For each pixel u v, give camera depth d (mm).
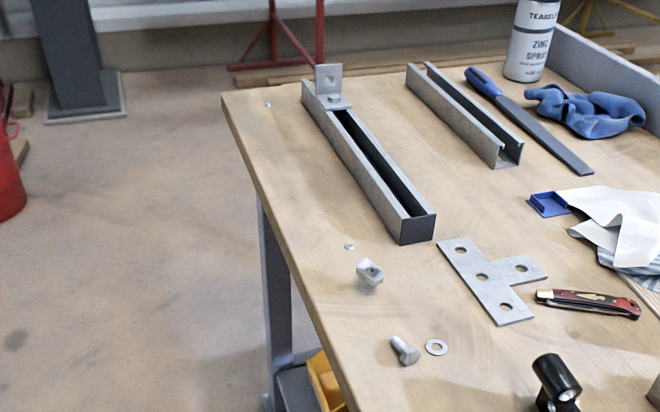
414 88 1017
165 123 2690
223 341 1668
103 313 1738
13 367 1571
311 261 658
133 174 2341
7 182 2026
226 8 3128
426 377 535
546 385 469
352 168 795
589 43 1031
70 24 2466
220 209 2174
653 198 739
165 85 3016
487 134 828
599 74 1013
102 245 1986
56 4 2403
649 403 521
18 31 2836
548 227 724
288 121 923
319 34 2371
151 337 1671
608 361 558
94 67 2603
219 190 2273
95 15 2965
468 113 879
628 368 552
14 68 2935
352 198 760
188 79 3085
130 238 2021
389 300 613
